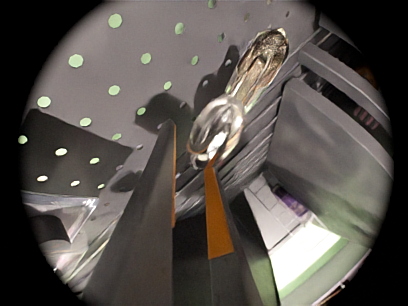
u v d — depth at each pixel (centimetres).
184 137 16.7
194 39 9.4
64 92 6.9
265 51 6.2
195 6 7.8
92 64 6.9
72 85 6.9
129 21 6.6
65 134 8.4
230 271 5.8
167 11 7.2
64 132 8.3
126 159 13.4
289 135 32.6
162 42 8.4
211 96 14.7
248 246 77.0
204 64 11.4
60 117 7.6
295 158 39.0
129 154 13.2
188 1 7.4
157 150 6.4
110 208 17.2
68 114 7.8
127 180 15.6
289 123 29.0
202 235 46.0
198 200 41.2
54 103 6.9
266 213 104.5
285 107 26.2
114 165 13.0
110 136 10.7
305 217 71.3
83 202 7.4
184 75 11.0
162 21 7.5
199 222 51.6
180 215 41.8
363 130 17.7
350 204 30.6
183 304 21.6
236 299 5.1
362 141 17.5
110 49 7.0
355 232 38.0
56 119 7.5
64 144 8.7
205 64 11.5
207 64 11.6
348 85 17.3
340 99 54.0
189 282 26.6
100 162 11.7
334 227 52.8
